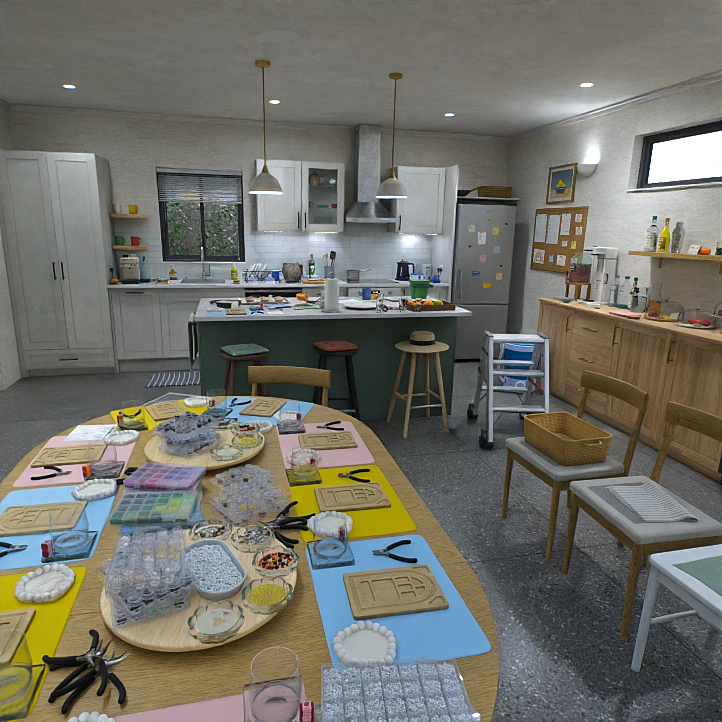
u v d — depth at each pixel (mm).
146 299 5381
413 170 5933
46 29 3139
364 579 1166
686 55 3362
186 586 1028
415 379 4312
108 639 998
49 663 928
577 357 4629
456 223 5884
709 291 3846
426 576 1182
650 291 4385
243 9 2789
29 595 1082
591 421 4385
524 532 2750
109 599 1052
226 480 1614
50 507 1433
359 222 5988
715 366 3320
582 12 2738
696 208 3926
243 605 1043
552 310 4974
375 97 4611
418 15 2820
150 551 1082
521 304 6330
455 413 4509
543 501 3070
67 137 5371
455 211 5843
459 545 2625
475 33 3061
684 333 3513
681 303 4089
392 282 5998
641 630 1852
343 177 5775
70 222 5037
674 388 3635
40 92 4681
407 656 972
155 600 1036
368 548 1296
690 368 3501
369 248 6357
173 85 4351
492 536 2708
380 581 1165
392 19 2881
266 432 2013
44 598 1082
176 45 3373
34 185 4896
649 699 1780
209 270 5928
